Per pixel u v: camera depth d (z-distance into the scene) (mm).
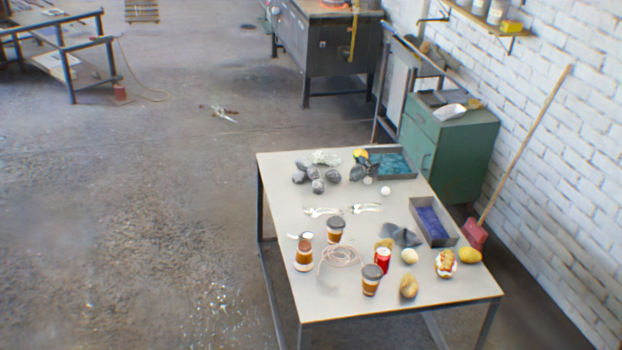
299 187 2623
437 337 2695
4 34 3961
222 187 3764
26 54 5432
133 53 5615
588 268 2773
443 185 3464
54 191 3614
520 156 3194
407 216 2485
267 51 5880
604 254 2662
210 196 3671
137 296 2901
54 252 3139
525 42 3028
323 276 2135
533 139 3058
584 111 2677
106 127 4344
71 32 4601
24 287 2906
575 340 2832
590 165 2685
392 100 4643
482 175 3517
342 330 2795
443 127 3188
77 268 3045
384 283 2123
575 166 2777
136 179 3782
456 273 2194
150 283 2984
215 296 2934
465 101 3480
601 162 2613
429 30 4013
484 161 3450
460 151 3339
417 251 2290
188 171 3901
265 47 5973
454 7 3308
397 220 2456
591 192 2694
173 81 5120
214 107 4627
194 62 5517
